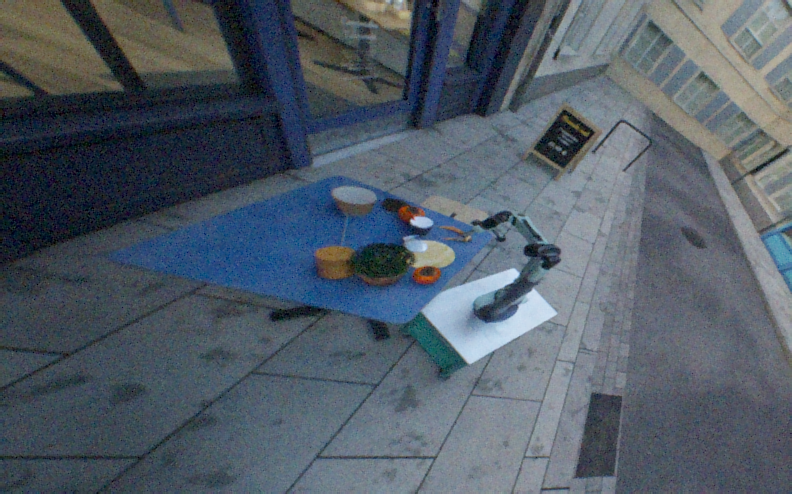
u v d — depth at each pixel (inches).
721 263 178.80
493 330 42.00
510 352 61.82
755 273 198.12
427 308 38.47
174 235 25.42
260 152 50.96
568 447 56.44
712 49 353.28
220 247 26.72
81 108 31.14
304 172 60.19
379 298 31.87
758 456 87.20
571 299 82.61
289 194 33.20
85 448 29.07
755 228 303.38
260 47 39.89
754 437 91.73
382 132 78.19
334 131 63.56
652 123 358.93
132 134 35.21
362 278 29.58
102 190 36.37
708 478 71.38
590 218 118.38
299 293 28.01
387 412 44.16
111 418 30.87
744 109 414.87
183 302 39.05
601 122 221.75
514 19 90.13
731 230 248.45
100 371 32.23
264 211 30.65
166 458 31.27
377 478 39.32
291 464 35.86
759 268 212.09
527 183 107.24
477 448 47.91
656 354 89.22
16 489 26.11
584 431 60.38
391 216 39.09
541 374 62.81
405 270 32.14
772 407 109.06
